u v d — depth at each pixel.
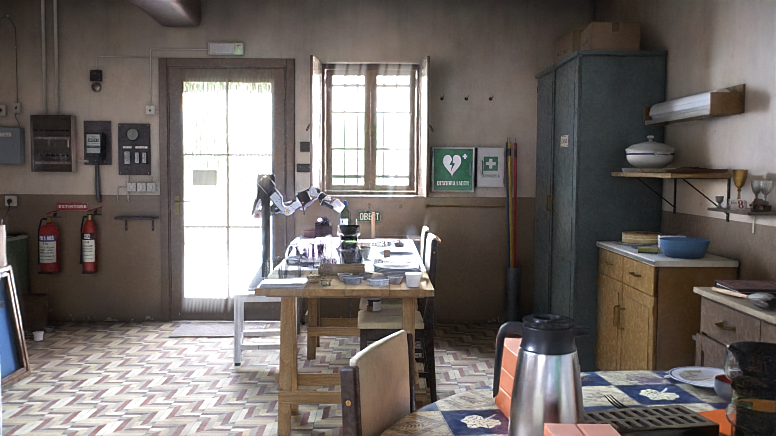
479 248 6.237
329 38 6.123
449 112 6.165
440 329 6.022
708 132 3.993
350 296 3.418
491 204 6.214
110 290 6.246
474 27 6.123
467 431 1.524
